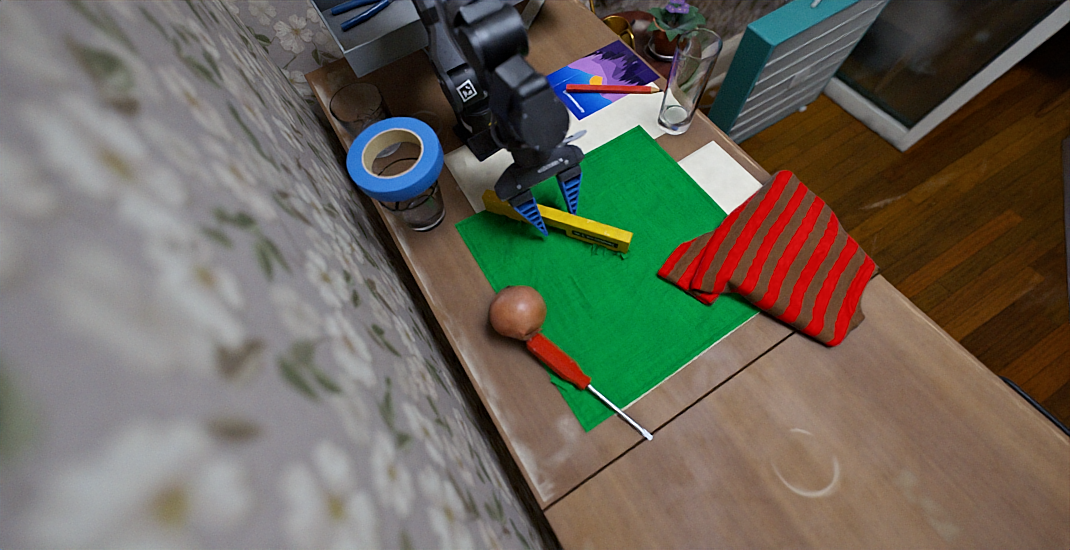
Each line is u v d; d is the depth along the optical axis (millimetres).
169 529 118
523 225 626
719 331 546
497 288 591
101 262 149
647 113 703
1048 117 1587
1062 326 1285
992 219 1437
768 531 457
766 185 602
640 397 521
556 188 652
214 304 193
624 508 473
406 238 634
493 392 534
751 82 1264
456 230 635
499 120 470
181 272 185
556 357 517
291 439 189
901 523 453
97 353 128
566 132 435
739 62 1264
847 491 467
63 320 125
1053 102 1536
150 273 168
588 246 604
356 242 554
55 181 153
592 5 979
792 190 589
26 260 126
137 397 132
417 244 629
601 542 462
